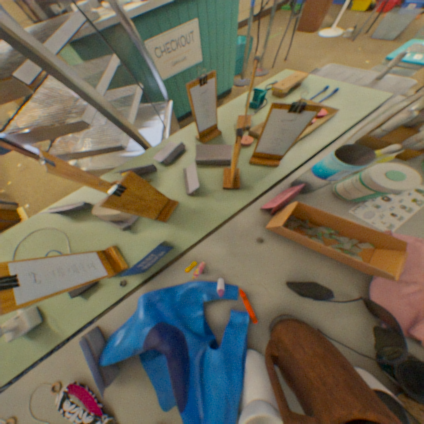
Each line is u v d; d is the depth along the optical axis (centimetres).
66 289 24.5
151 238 40.6
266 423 19.9
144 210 33.4
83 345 27.8
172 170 50.0
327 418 14.1
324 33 216.1
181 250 38.3
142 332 25.7
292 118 29.7
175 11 94.2
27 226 47.1
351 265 31.1
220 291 26.6
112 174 52.4
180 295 33.1
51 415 28.0
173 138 56.7
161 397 26.9
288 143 36.8
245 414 18.7
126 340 26.4
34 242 44.3
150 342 24.3
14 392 30.0
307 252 34.8
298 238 30.7
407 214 35.7
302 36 224.4
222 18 112.8
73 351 31.8
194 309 31.9
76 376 30.0
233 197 43.1
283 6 271.7
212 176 47.1
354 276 31.7
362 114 50.9
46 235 44.9
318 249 31.6
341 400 14.7
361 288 30.7
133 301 34.6
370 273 29.7
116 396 28.1
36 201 145.1
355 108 52.5
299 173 44.0
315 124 50.8
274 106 28.2
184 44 111.1
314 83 61.1
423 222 34.6
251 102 56.7
